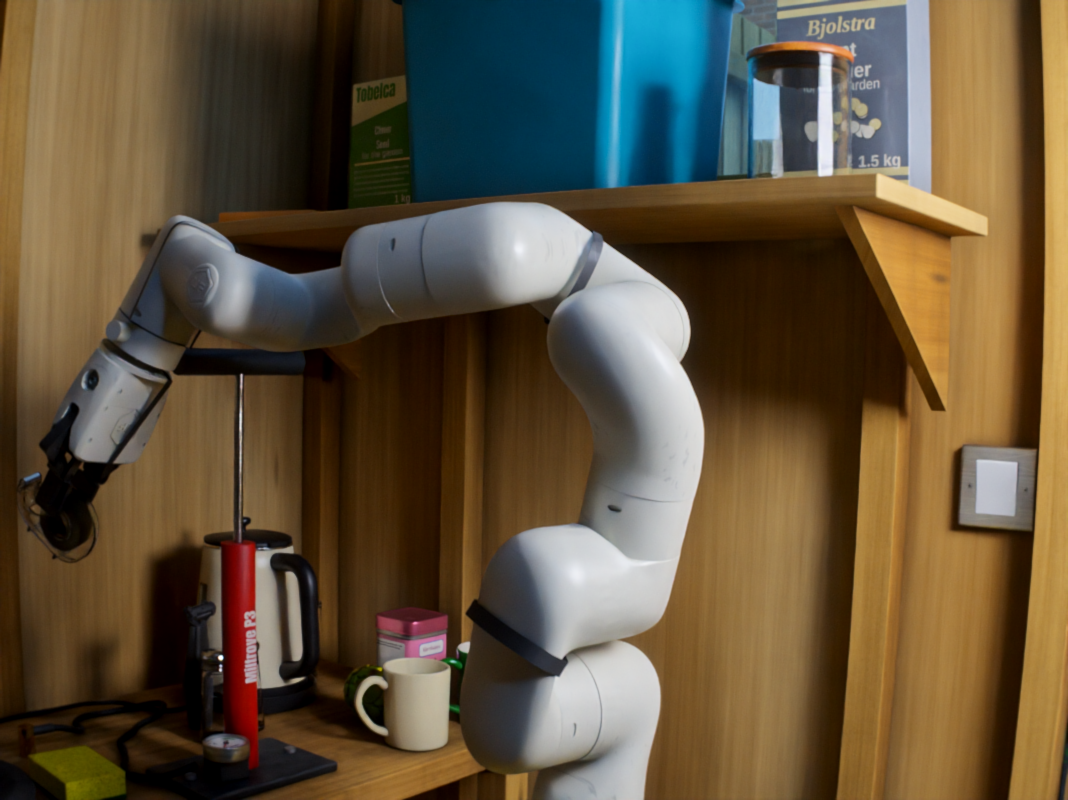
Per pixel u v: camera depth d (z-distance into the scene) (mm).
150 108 1573
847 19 1101
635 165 1164
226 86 1672
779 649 1376
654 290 973
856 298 1309
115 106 1529
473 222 933
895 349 1241
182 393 1648
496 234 922
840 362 1323
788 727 1369
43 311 1467
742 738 1407
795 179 981
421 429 1723
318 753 1356
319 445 1802
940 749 1251
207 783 1201
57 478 1100
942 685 1250
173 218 1079
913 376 1269
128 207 1559
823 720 1341
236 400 1243
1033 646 1149
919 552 1267
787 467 1367
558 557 878
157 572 1627
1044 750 1140
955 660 1241
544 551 881
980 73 1207
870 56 1088
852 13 1097
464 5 1226
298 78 1776
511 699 891
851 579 1319
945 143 1236
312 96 1801
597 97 1133
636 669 973
